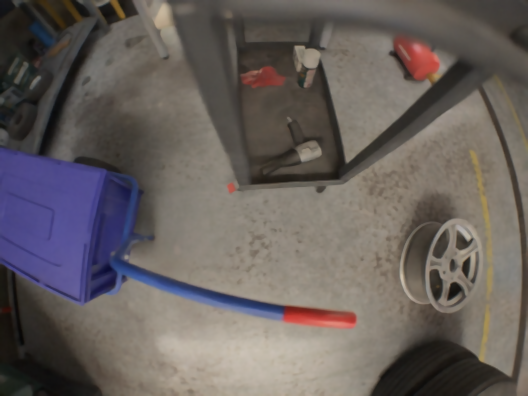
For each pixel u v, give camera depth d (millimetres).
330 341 755
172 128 996
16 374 463
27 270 381
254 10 61
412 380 526
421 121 293
